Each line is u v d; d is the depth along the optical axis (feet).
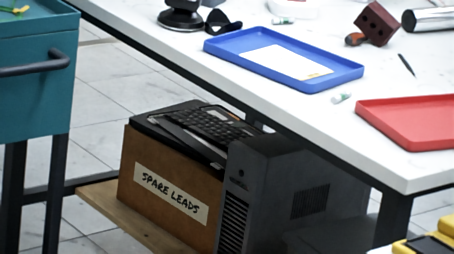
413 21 9.091
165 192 10.279
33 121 8.561
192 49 8.254
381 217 7.295
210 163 9.840
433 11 9.175
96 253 11.124
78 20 8.482
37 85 8.471
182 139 10.204
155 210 10.411
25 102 8.461
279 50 8.391
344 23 9.157
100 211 10.609
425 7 9.210
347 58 8.267
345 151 7.201
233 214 9.414
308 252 9.184
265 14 9.105
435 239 6.241
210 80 8.013
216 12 8.705
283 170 9.302
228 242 9.551
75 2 9.019
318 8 9.397
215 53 8.170
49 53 8.411
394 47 8.821
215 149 10.112
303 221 9.667
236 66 8.078
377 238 7.343
